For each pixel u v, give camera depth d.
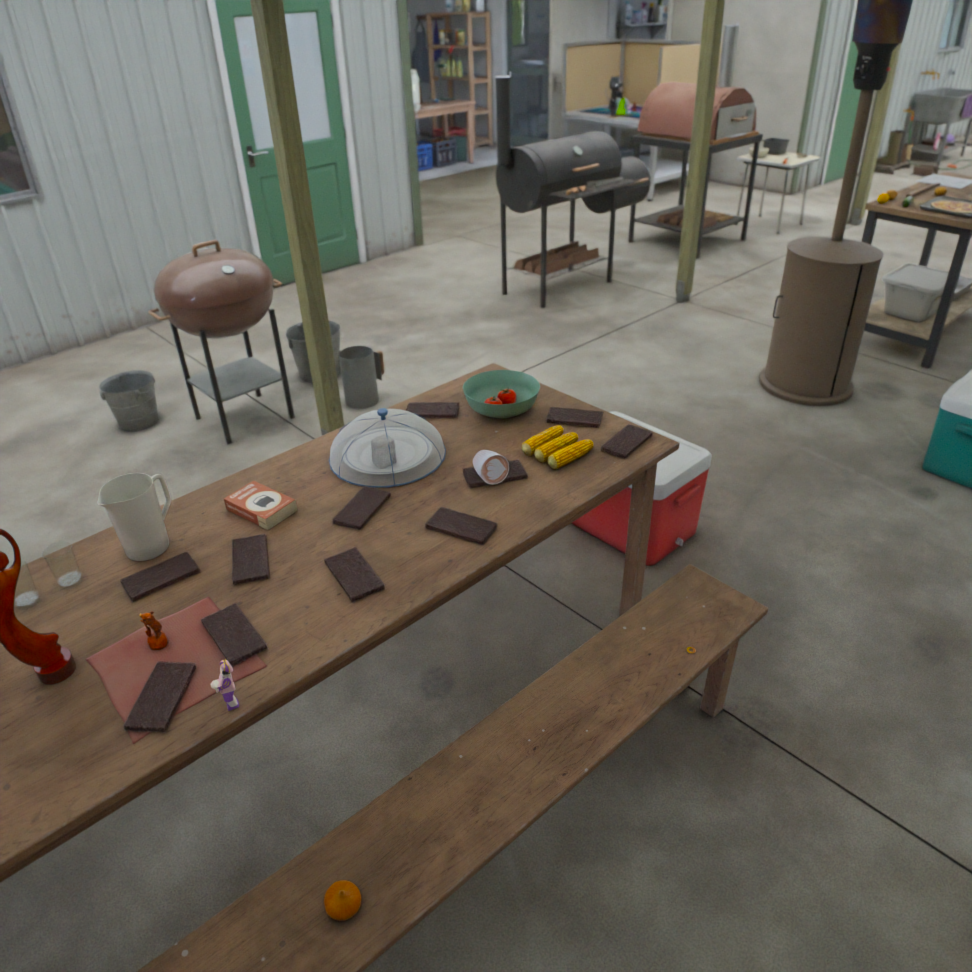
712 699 2.345
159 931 1.863
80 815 1.332
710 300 5.441
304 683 1.605
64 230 4.764
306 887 1.511
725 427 3.906
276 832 2.092
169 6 4.628
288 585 1.844
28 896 1.939
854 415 3.975
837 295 3.750
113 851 2.048
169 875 1.989
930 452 3.453
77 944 1.835
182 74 4.849
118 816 2.139
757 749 2.273
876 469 3.537
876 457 3.624
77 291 4.970
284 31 2.739
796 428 3.878
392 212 6.456
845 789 2.149
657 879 1.949
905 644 2.606
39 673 1.572
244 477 2.259
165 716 1.494
